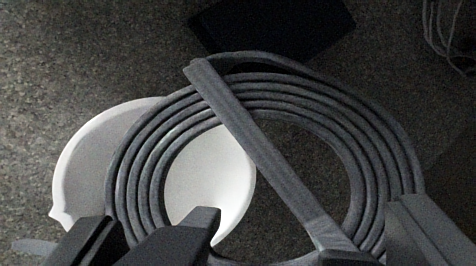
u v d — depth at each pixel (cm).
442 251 6.7
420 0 42.1
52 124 28.3
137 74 30.5
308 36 33.6
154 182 15.1
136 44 30.3
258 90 15.2
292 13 32.8
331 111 14.9
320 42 34.2
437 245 6.9
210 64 14.6
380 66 40.5
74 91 28.7
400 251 8.2
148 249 8.3
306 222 14.1
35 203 28.3
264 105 15.0
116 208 15.2
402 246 8.0
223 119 14.4
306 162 37.7
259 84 15.1
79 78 28.8
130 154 15.2
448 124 45.5
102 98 29.6
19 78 27.2
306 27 33.4
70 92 28.6
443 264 6.6
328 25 34.4
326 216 14.1
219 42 30.4
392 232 8.6
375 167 14.8
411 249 7.5
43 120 28.0
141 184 15.2
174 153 15.2
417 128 43.4
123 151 15.3
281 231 37.1
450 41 42.2
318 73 15.0
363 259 9.2
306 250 38.5
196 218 12.9
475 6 45.8
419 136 43.7
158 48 31.0
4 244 27.6
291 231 37.6
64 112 28.6
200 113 15.2
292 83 15.1
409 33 41.8
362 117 14.9
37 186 28.2
